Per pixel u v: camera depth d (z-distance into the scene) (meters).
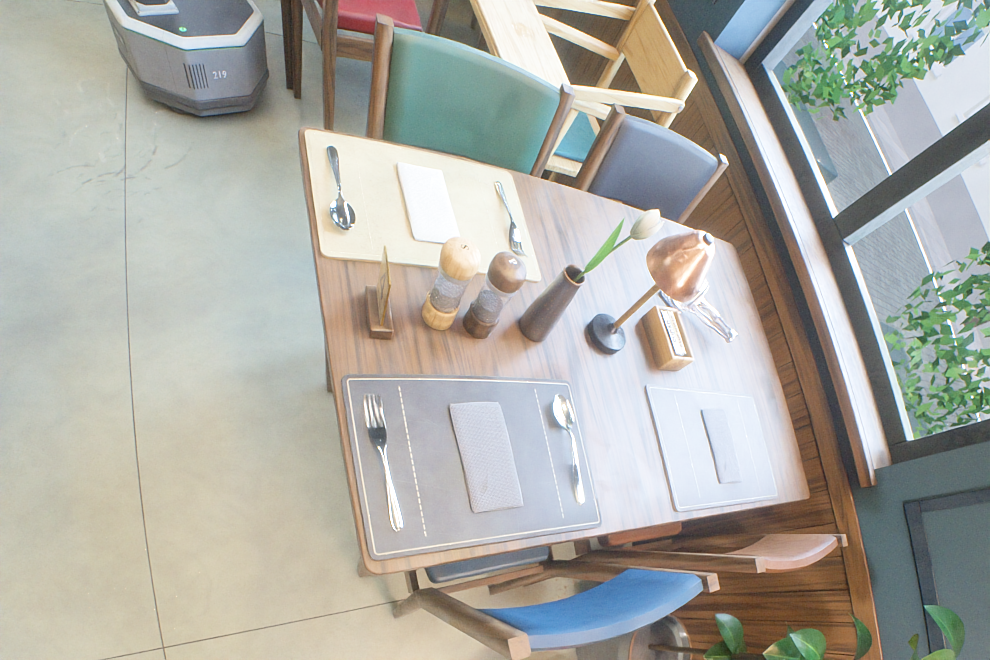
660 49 0.823
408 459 0.509
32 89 0.939
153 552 0.995
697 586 0.549
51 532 0.905
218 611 1.043
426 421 0.524
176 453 1.039
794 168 0.875
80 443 0.948
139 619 0.966
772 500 0.818
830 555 0.917
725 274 0.872
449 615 0.616
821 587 0.949
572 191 0.702
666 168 0.772
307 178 0.502
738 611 1.199
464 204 0.592
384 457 0.486
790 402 0.938
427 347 0.543
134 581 0.971
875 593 0.834
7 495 0.872
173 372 1.053
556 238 0.666
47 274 0.939
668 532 1.076
